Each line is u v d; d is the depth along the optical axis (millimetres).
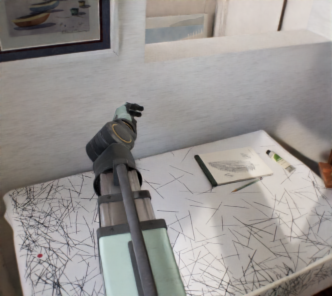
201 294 771
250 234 920
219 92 1241
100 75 1006
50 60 898
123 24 952
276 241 905
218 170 1111
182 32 2033
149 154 1256
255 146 1249
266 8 1735
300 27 1604
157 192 1029
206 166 1124
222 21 2052
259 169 1127
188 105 1211
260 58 1237
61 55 907
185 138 1291
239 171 1113
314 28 1418
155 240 467
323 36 1387
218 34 2105
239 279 807
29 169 1072
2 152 1001
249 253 870
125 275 425
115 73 1023
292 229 941
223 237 907
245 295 776
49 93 967
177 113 1209
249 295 777
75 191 1012
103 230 471
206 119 1285
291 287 841
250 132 1433
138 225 449
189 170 1120
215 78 1198
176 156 1173
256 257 861
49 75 939
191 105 1217
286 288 831
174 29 2004
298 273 830
